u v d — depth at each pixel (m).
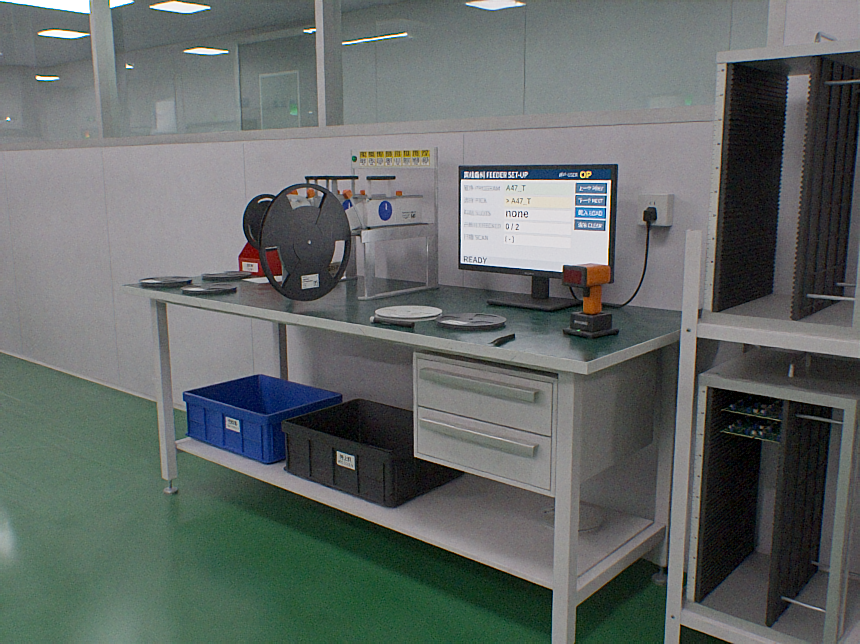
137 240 4.033
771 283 2.010
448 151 2.703
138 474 3.125
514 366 1.897
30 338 4.990
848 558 1.728
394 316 2.109
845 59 1.639
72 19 5.630
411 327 2.009
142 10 5.328
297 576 2.334
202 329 3.779
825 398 1.648
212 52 6.401
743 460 2.007
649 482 2.399
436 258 2.679
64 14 5.451
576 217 2.187
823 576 2.020
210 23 5.812
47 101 8.238
